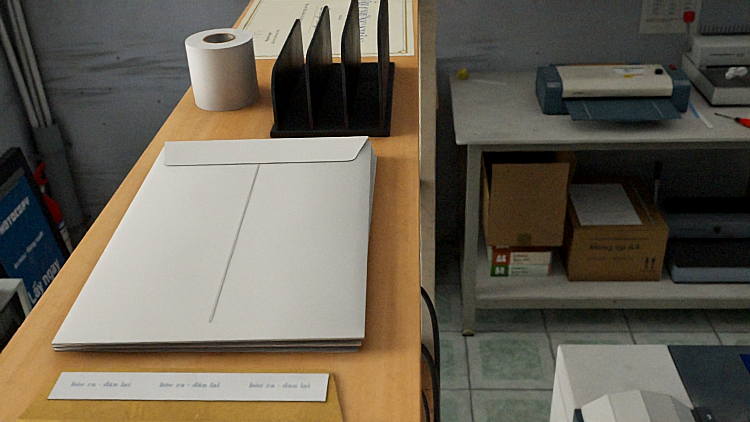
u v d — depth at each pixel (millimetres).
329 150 558
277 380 370
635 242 2605
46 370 387
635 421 1033
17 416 359
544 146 2338
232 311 399
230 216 484
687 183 3071
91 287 423
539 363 2603
